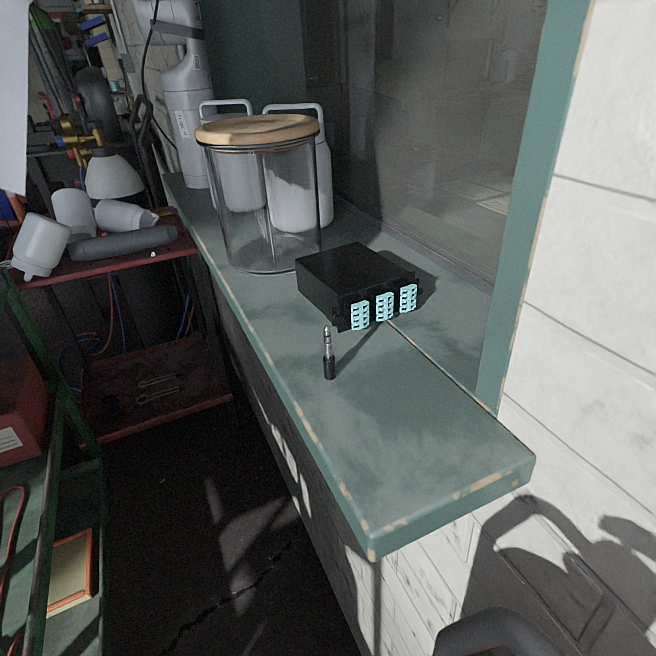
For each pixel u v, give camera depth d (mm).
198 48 761
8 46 226
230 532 1358
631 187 190
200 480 1526
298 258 473
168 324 1941
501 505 346
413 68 2916
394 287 425
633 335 208
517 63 3231
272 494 1461
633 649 266
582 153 206
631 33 176
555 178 222
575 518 277
